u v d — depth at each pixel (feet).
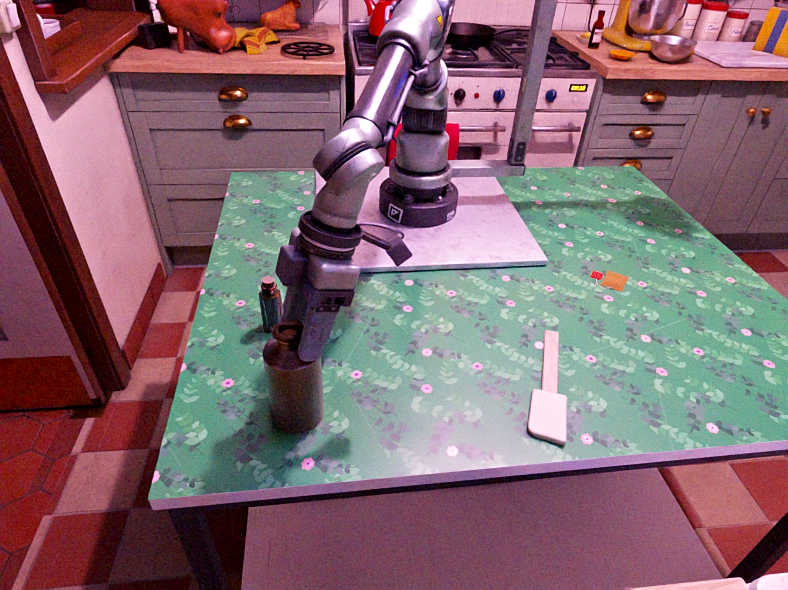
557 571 3.772
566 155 7.010
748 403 2.508
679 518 4.138
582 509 4.162
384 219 3.642
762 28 6.957
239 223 3.609
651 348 2.786
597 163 7.281
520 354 2.706
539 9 3.133
